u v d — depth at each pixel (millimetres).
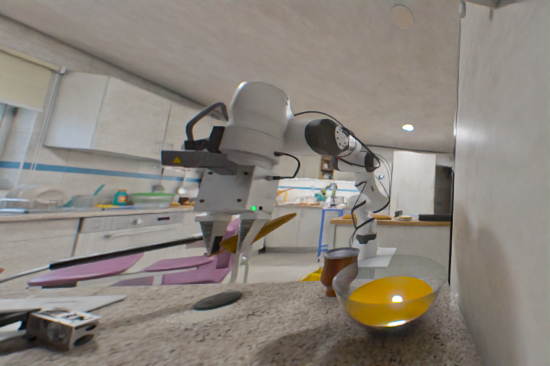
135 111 1682
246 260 1668
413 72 1642
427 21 1165
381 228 1511
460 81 476
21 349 228
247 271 1798
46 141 1425
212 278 1166
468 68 405
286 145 409
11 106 1357
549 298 135
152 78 1917
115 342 244
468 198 345
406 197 3513
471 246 312
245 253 2651
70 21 1285
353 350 249
